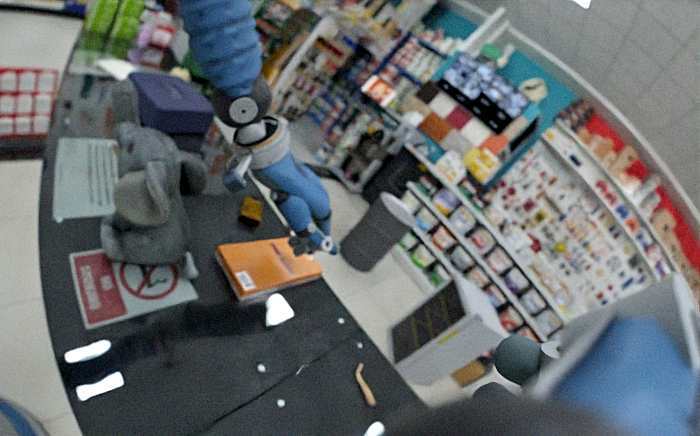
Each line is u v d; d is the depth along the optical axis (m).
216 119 2.996
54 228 0.278
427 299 2.244
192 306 0.424
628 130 3.234
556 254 4.581
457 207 3.613
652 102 2.252
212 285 0.482
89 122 0.438
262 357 0.459
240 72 0.243
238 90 0.259
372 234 2.634
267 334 0.500
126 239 0.332
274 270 0.573
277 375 0.454
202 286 0.464
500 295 3.127
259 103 0.288
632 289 3.911
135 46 0.836
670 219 3.142
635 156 3.368
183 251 0.417
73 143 0.375
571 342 0.051
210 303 0.455
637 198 3.414
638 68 2.014
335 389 0.516
